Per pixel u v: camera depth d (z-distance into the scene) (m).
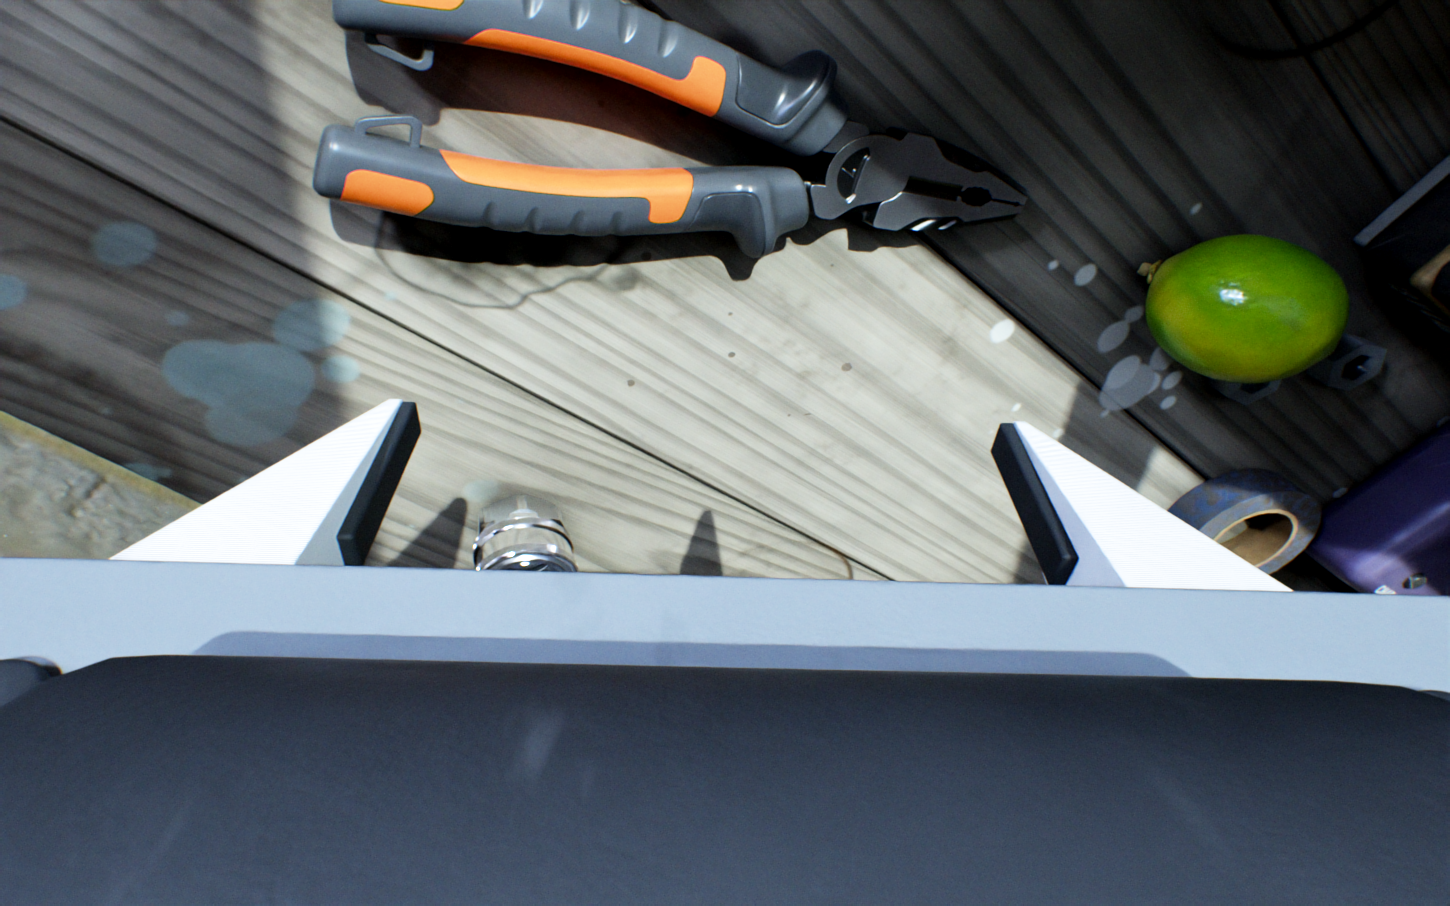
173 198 0.244
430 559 0.338
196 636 0.064
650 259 0.285
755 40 0.252
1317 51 0.291
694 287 0.294
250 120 0.236
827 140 0.252
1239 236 0.304
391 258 0.266
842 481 0.359
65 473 0.267
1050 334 0.338
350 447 0.123
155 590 0.068
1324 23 0.286
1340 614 0.073
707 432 0.330
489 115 0.248
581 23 0.218
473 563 0.344
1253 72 0.291
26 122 0.226
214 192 0.245
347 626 0.066
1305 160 0.316
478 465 0.317
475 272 0.274
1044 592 0.073
